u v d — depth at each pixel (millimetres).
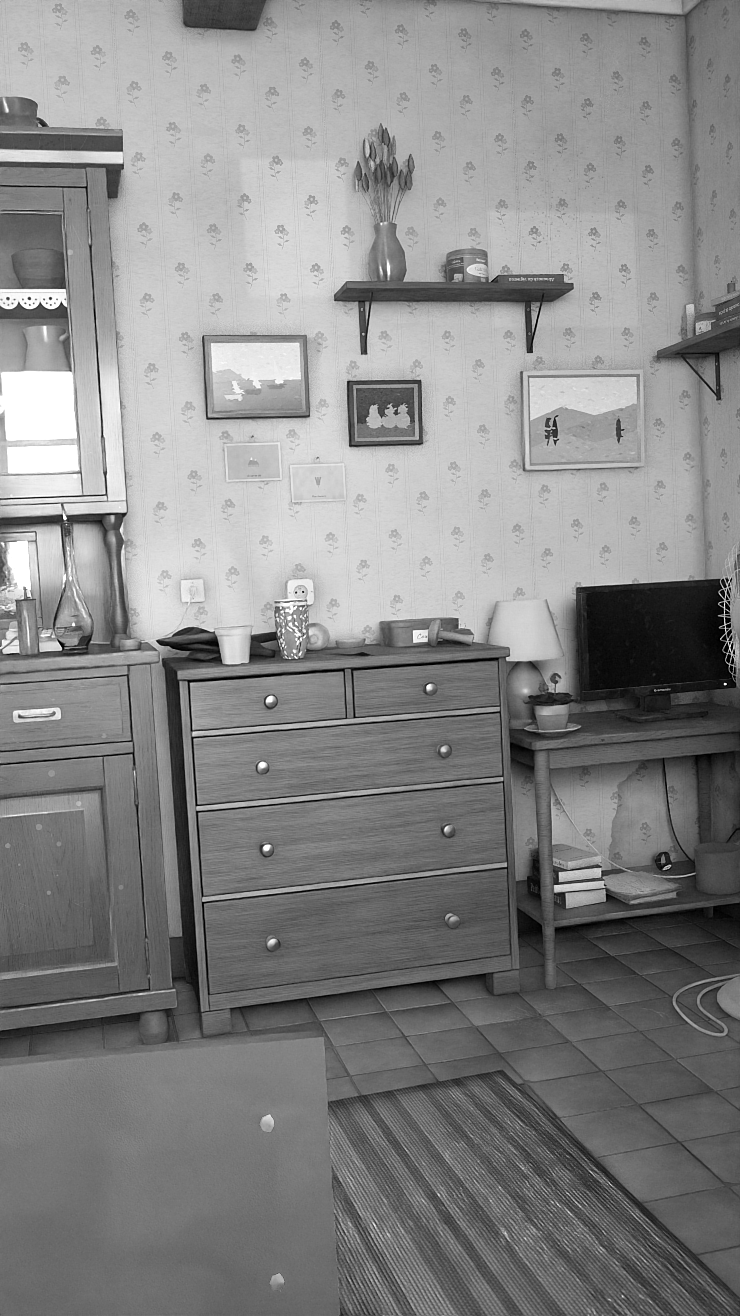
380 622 3160
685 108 3407
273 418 3179
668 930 3385
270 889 2795
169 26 3055
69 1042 2787
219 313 3129
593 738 2934
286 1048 645
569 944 3310
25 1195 634
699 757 3449
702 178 3366
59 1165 637
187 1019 2896
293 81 3138
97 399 2767
